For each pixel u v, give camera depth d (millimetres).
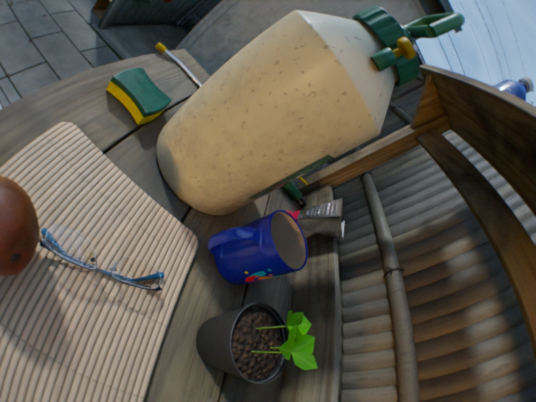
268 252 237
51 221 132
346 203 811
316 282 376
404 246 530
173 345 183
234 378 214
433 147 386
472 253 369
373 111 181
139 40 1464
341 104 174
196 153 233
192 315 220
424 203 563
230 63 206
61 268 126
